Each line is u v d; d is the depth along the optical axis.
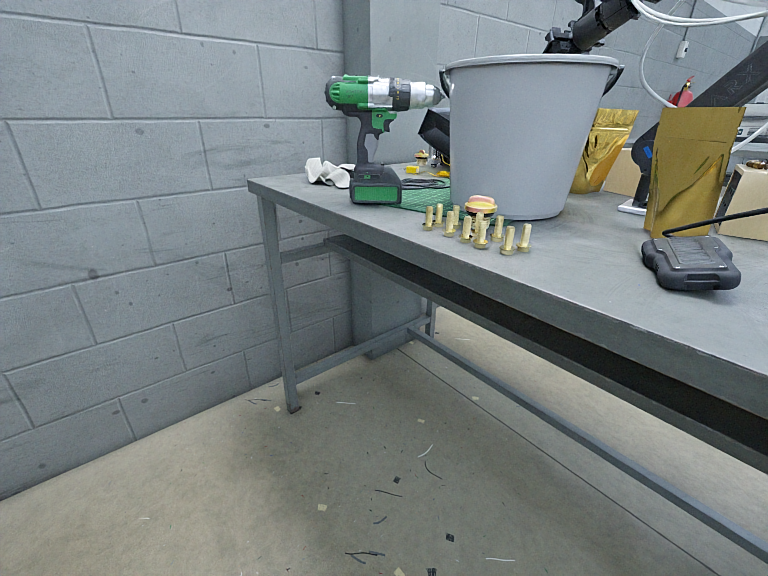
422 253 0.526
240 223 1.199
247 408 1.371
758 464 0.449
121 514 1.009
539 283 0.409
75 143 0.878
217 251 1.184
